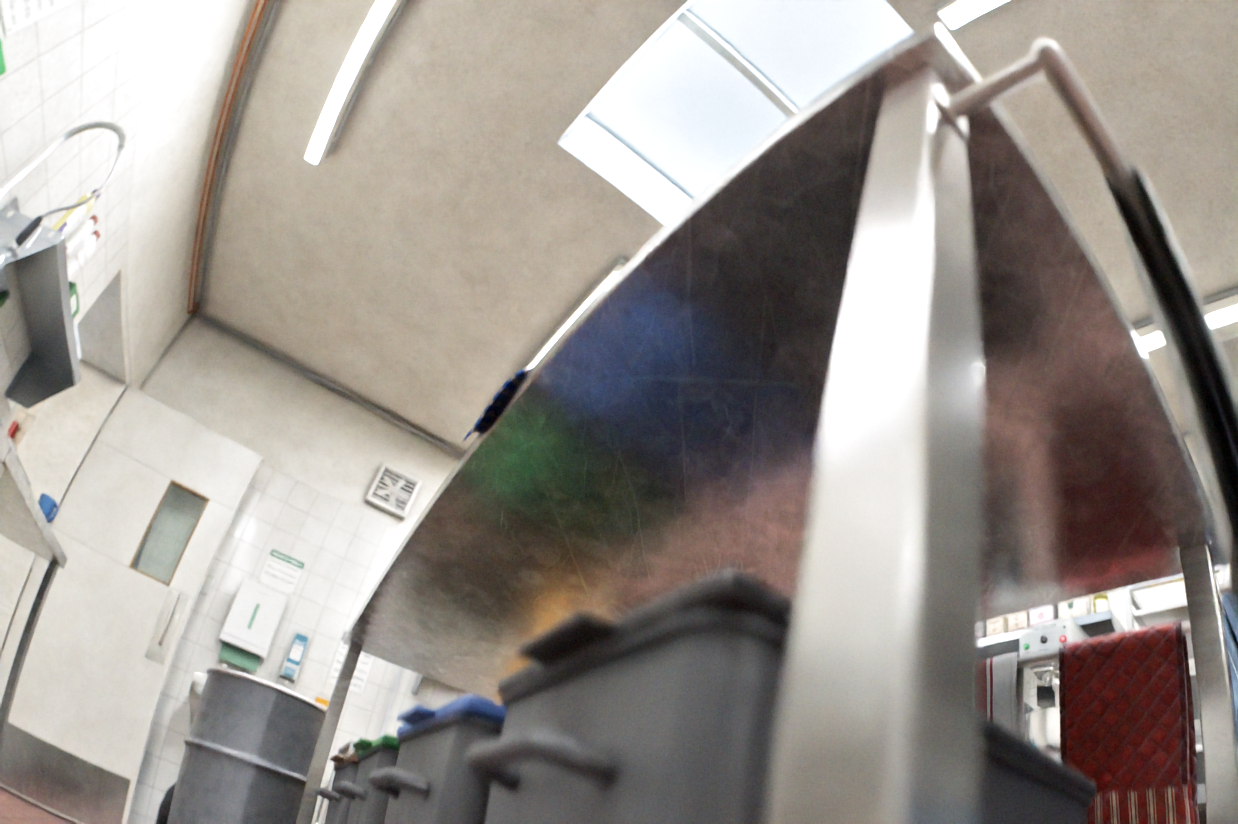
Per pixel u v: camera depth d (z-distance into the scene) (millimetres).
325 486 2835
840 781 135
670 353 537
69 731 1526
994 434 599
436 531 857
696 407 603
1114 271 2084
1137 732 782
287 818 1421
